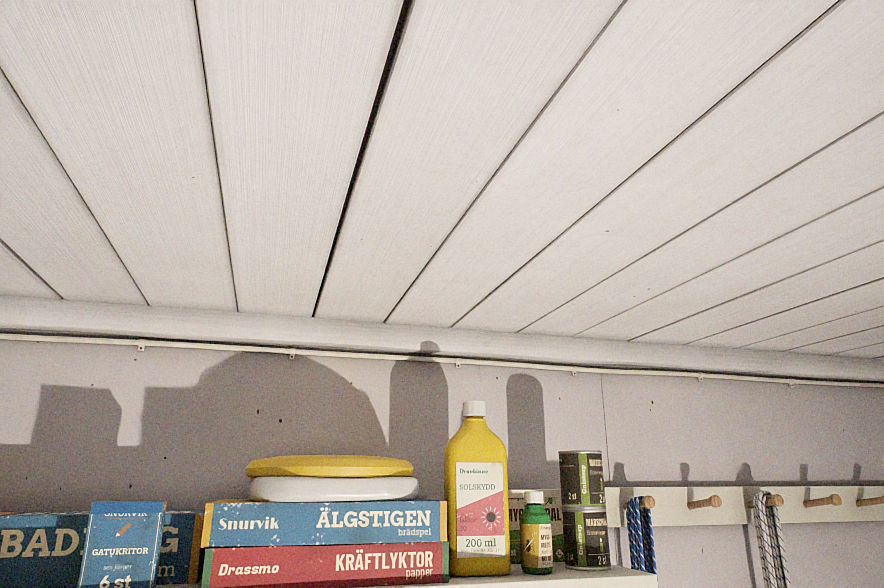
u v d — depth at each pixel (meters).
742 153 0.506
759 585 1.134
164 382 0.942
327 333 1.004
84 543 0.732
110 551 0.666
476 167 0.527
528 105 0.441
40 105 0.440
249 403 0.969
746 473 1.201
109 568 0.661
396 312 0.971
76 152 0.503
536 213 0.619
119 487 0.881
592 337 1.145
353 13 0.355
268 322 0.979
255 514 0.711
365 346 1.024
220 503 0.705
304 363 1.014
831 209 0.612
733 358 1.232
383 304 0.928
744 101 0.438
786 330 1.093
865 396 1.354
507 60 0.394
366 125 0.466
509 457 1.068
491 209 0.610
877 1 0.347
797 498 1.195
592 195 0.581
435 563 0.755
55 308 0.896
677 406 1.202
